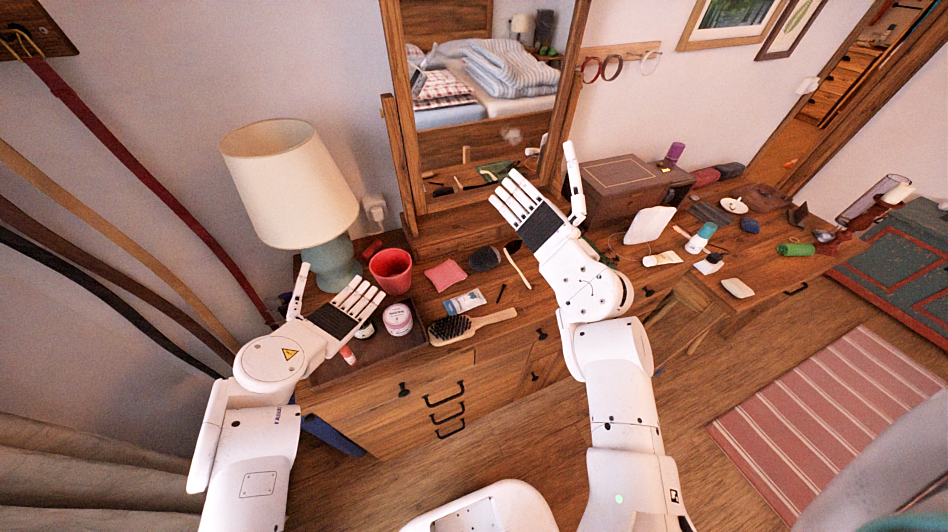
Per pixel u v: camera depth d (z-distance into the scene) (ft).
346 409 2.327
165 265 2.591
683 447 4.306
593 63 2.786
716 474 4.089
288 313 1.634
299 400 2.025
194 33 1.714
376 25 2.013
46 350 2.270
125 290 2.606
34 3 1.408
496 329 2.418
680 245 3.124
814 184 7.231
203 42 1.753
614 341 1.201
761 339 5.508
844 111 6.345
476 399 3.569
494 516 3.221
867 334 5.572
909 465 0.362
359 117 2.374
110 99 1.764
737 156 5.150
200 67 1.822
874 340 5.488
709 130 4.309
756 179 9.291
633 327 1.210
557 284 1.332
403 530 2.756
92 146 1.876
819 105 11.798
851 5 3.648
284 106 2.129
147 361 3.106
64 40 1.517
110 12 1.544
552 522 2.805
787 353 5.325
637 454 0.988
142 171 1.928
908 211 5.373
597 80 2.991
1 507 1.354
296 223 1.874
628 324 1.211
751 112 4.403
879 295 5.880
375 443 3.232
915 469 0.358
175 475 2.300
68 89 1.567
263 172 1.648
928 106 5.496
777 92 4.308
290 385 1.243
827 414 4.616
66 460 1.667
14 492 1.530
